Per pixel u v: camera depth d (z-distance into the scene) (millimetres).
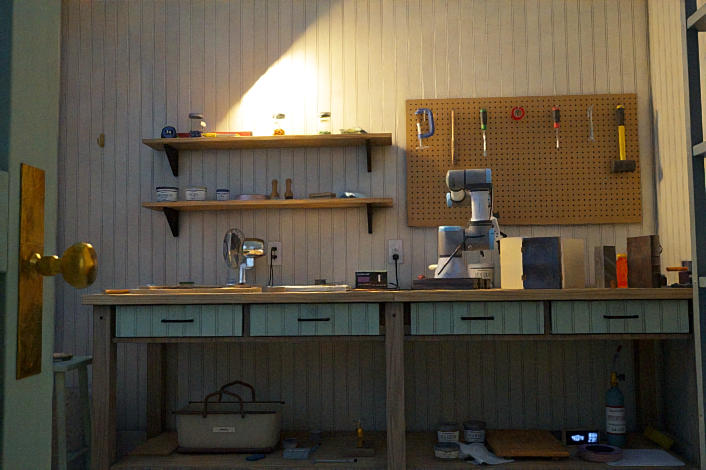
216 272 3313
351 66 3341
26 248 761
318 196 3182
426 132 3275
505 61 3297
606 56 3269
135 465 2612
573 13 3293
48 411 814
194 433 2778
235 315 2591
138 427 3285
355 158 3309
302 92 3347
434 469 2520
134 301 2590
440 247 2705
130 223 3355
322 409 3237
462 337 2551
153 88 3394
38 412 789
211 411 2769
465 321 2538
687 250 2878
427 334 2544
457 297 2518
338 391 3239
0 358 720
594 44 3276
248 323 2603
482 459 2550
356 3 3361
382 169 3298
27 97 774
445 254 2682
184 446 2781
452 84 3305
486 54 3305
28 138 775
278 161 3331
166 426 3277
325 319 2531
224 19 3396
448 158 3260
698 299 1943
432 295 2524
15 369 740
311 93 3344
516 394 3188
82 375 2776
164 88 3391
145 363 3303
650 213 3207
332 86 3340
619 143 3216
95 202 3373
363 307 2564
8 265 729
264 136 3139
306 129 3333
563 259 2860
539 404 3179
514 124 3252
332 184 3307
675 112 2977
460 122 3269
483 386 3200
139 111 3390
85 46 3430
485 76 3298
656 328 2494
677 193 2970
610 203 3200
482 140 3256
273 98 3354
